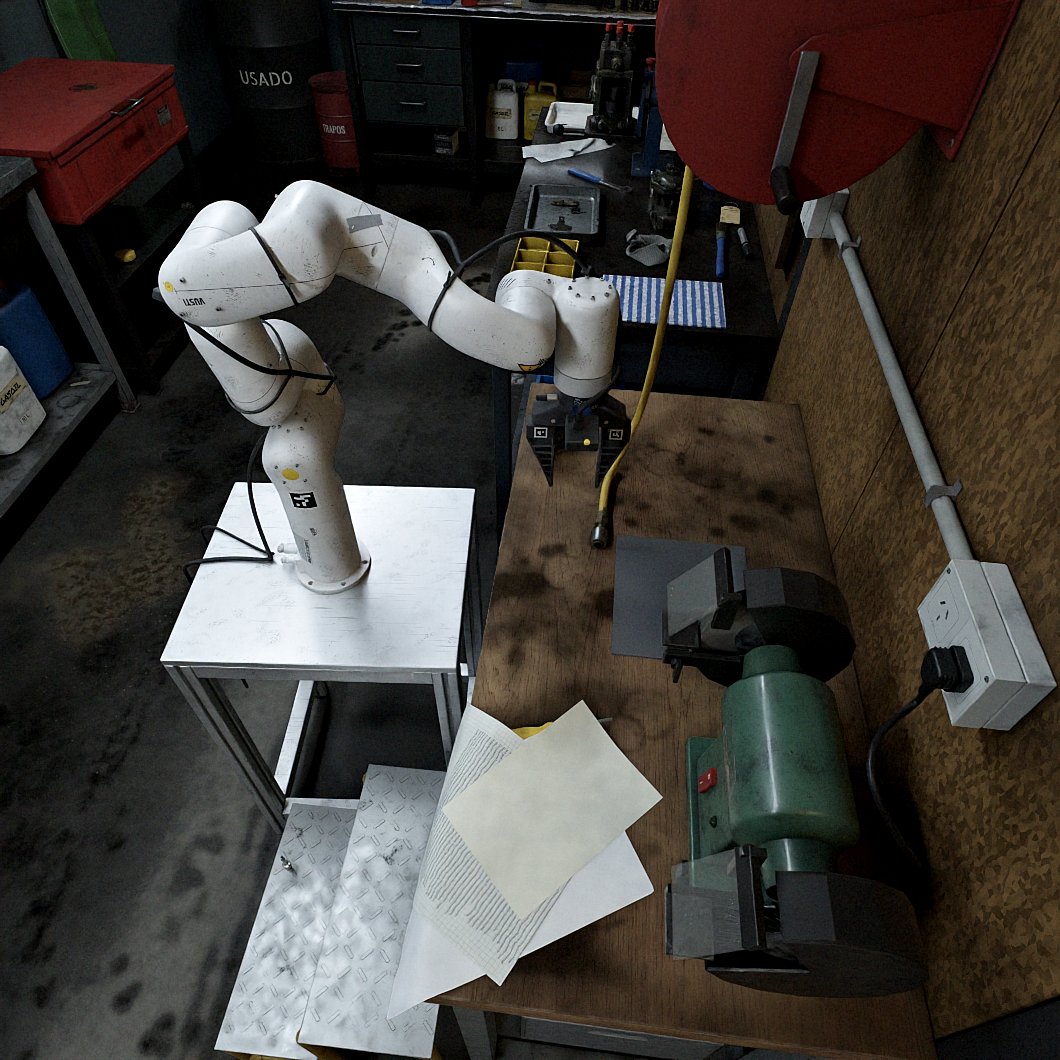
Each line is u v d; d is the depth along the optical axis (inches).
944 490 29.61
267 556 49.66
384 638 45.37
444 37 131.01
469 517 52.43
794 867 24.65
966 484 28.89
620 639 38.94
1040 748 22.96
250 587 47.86
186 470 98.26
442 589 48.02
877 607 36.17
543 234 32.43
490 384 112.26
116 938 60.48
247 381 36.13
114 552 88.41
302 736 67.64
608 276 66.23
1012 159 27.80
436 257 31.43
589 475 47.62
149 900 62.46
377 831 49.00
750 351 61.57
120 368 102.43
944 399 31.35
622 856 31.53
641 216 74.86
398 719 74.22
